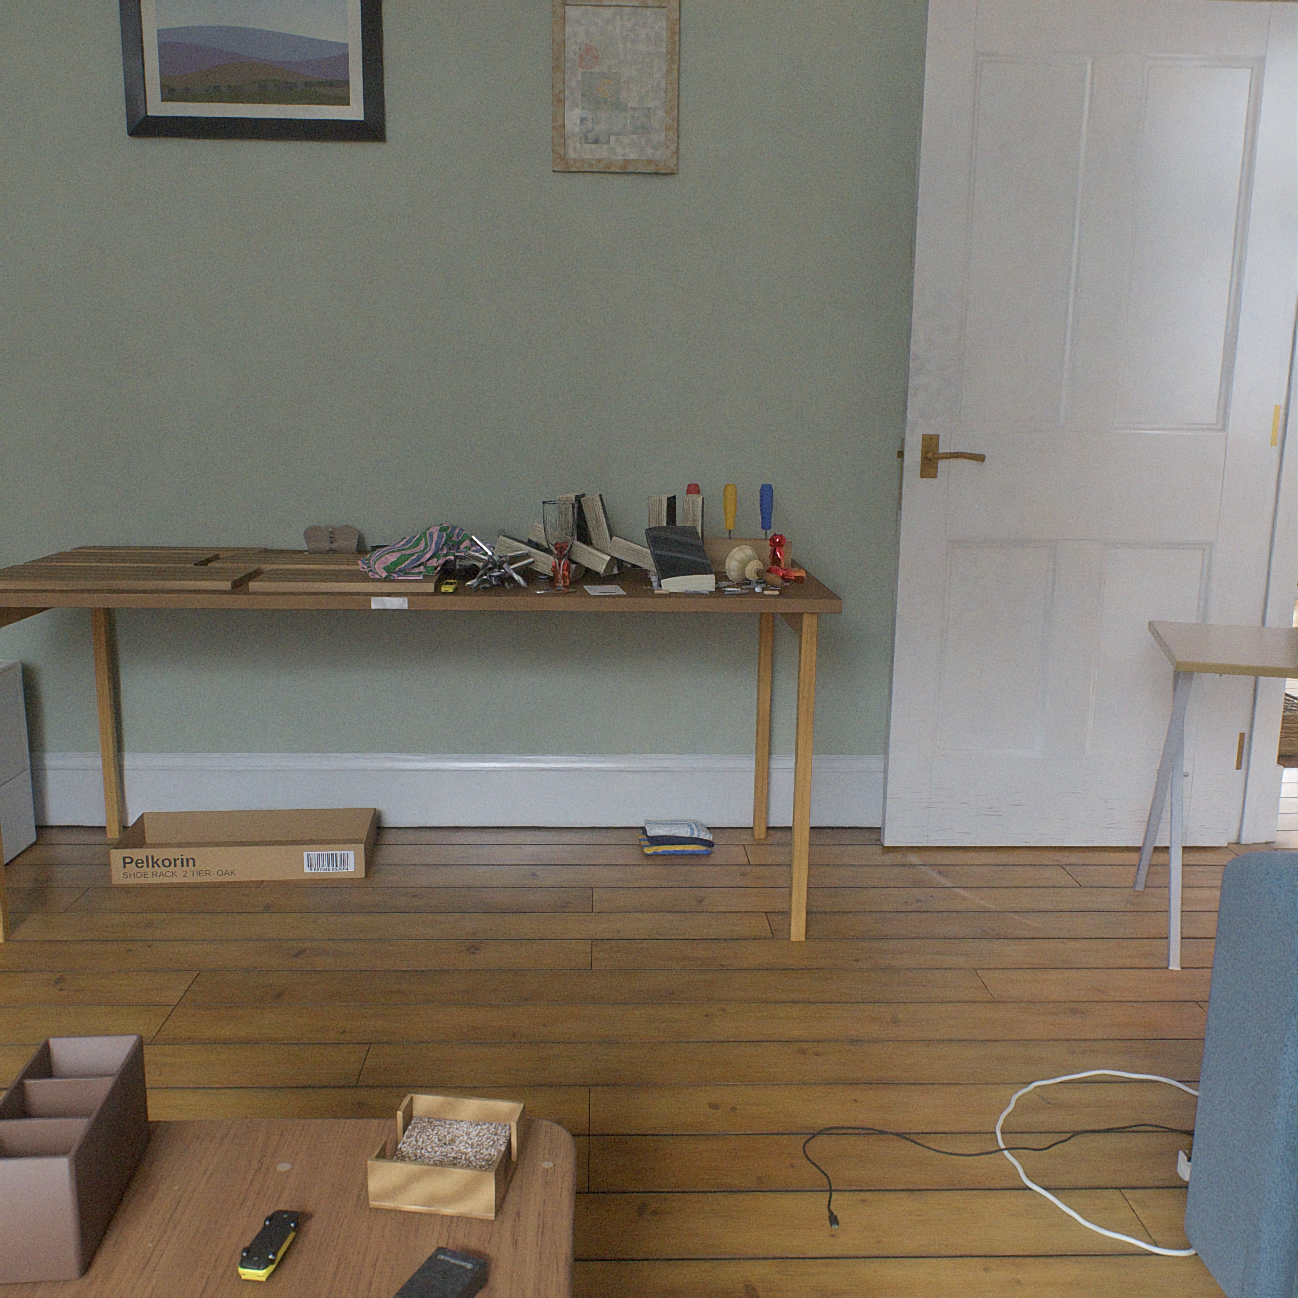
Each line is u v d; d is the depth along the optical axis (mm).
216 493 3175
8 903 2814
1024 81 2892
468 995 2408
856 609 3287
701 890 2942
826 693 3329
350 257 3075
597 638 3279
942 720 3182
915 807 3208
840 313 3140
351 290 3090
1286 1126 1304
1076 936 2714
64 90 2980
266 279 3078
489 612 3257
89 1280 1012
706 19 2997
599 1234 1723
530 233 3078
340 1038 2241
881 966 2556
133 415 3131
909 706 3156
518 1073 2132
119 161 3015
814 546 3251
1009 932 2730
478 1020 2312
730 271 3111
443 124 3023
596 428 3175
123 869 2928
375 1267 1032
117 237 3048
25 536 3179
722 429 3186
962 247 2944
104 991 2406
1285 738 3494
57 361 3099
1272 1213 1326
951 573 3109
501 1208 1109
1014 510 3068
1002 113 2904
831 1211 1769
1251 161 2931
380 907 2819
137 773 3286
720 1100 2058
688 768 3331
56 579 2490
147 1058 2165
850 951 2625
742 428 3187
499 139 3034
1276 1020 1310
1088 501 3070
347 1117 1995
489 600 2464
